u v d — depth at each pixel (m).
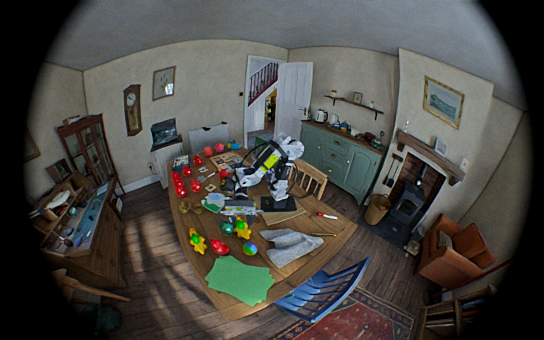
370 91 1.670
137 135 1.362
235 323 0.422
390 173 1.487
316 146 2.295
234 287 0.344
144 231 0.963
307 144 2.430
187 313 0.352
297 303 0.471
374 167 1.591
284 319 0.522
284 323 0.478
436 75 0.484
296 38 1.759
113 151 0.996
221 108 2.331
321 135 2.159
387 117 1.590
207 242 0.575
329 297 0.709
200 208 0.773
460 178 0.425
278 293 0.380
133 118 1.167
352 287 0.290
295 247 0.572
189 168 1.125
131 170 1.408
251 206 0.568
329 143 2.092
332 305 0.234
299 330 0.392
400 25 0.347
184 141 2.100
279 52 2.454
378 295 0.542
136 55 0.687
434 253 0.410
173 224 1.280
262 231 0.690
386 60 1.188
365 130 1.970
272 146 0.699
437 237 0.545
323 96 2.389
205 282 0.362
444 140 0.668
